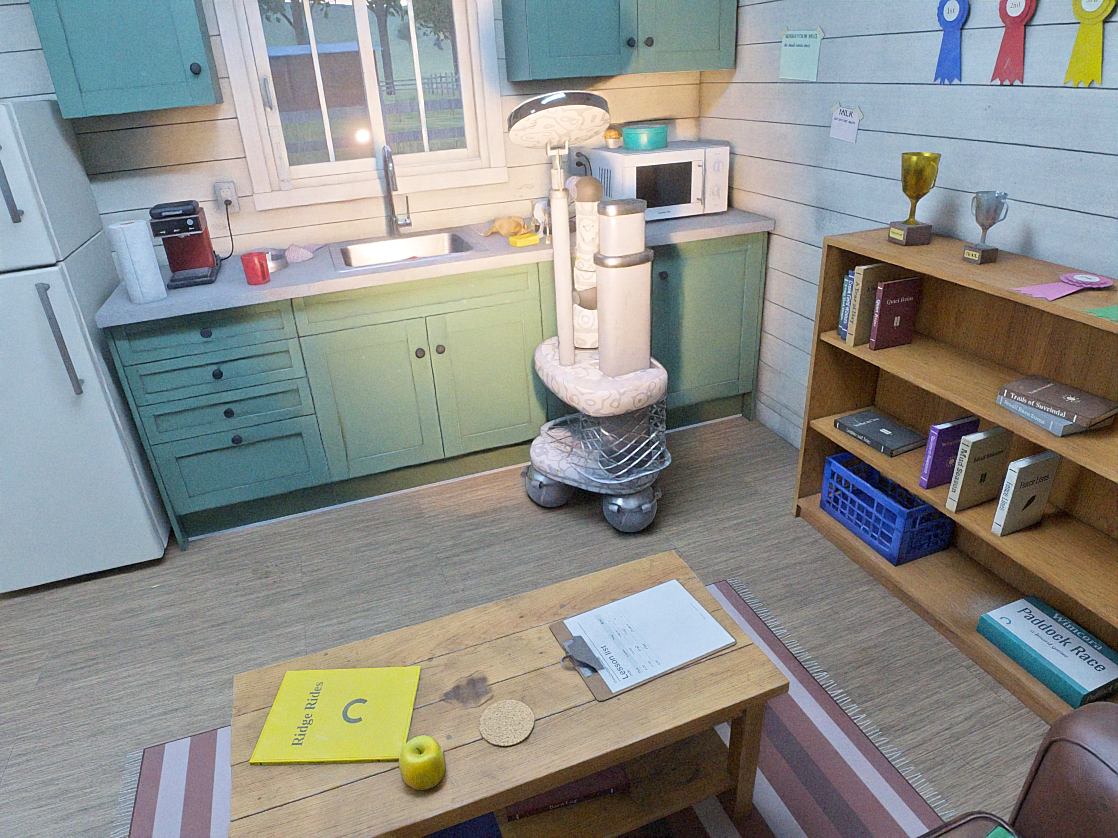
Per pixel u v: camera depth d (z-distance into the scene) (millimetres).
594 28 2521
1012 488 1642
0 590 2243
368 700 1293
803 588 2151
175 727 1789
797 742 1654
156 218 2190
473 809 1117
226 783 1628
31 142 1897
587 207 2169
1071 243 1669
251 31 2423
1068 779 971
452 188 2890
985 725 1661
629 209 1977
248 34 2424
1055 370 1735
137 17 2049
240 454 2431
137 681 1938
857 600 2088
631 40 2545
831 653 1907
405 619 2125
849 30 2195
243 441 2409
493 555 2388
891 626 1982
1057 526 1725
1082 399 1562
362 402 2509
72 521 2237
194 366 2259
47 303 1913
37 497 2168
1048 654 1675
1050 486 1698
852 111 2256
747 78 2741
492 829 1367
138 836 1510
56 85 2040
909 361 1939
